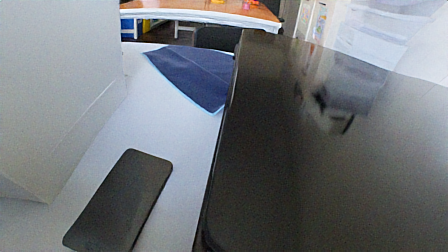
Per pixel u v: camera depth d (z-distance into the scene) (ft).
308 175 0.268
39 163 0.514
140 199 0.651
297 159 0.291
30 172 0.485
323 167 0.282
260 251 0.177
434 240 0.193
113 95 1.025
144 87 1.297
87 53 0.709
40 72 0.482
